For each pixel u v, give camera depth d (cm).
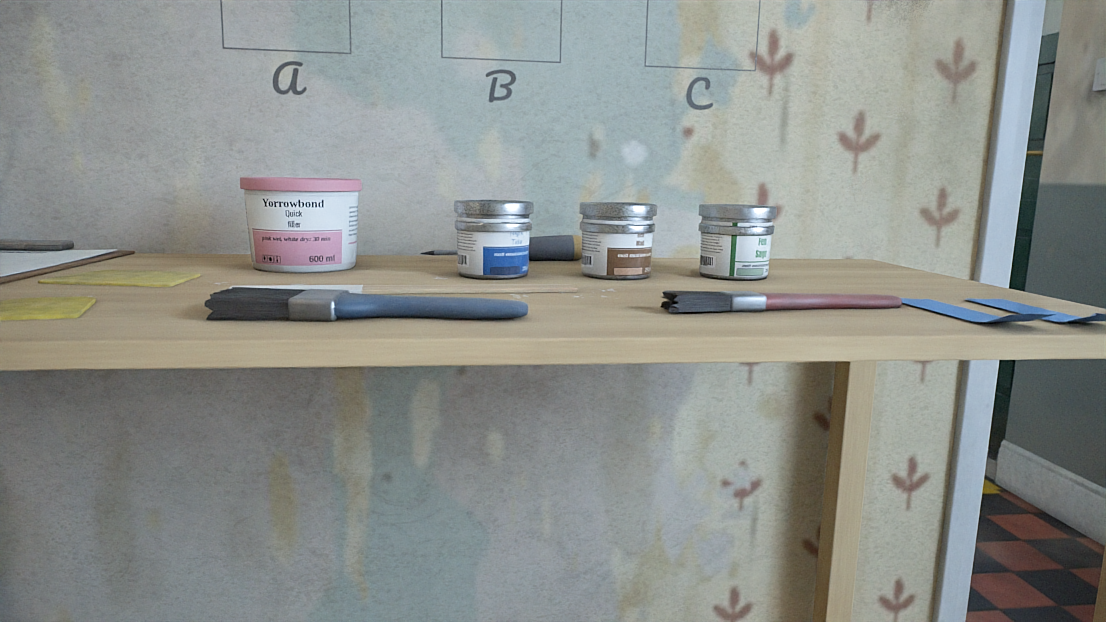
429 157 97.3
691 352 51.2
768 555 114.0
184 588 103.1
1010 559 195.4
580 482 108.0
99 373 96.7
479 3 94.7
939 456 114.8
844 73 102.4
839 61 102.0
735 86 100.8
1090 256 210.1
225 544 102.8
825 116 103.1
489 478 106.1
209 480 101.0
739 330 53.8
